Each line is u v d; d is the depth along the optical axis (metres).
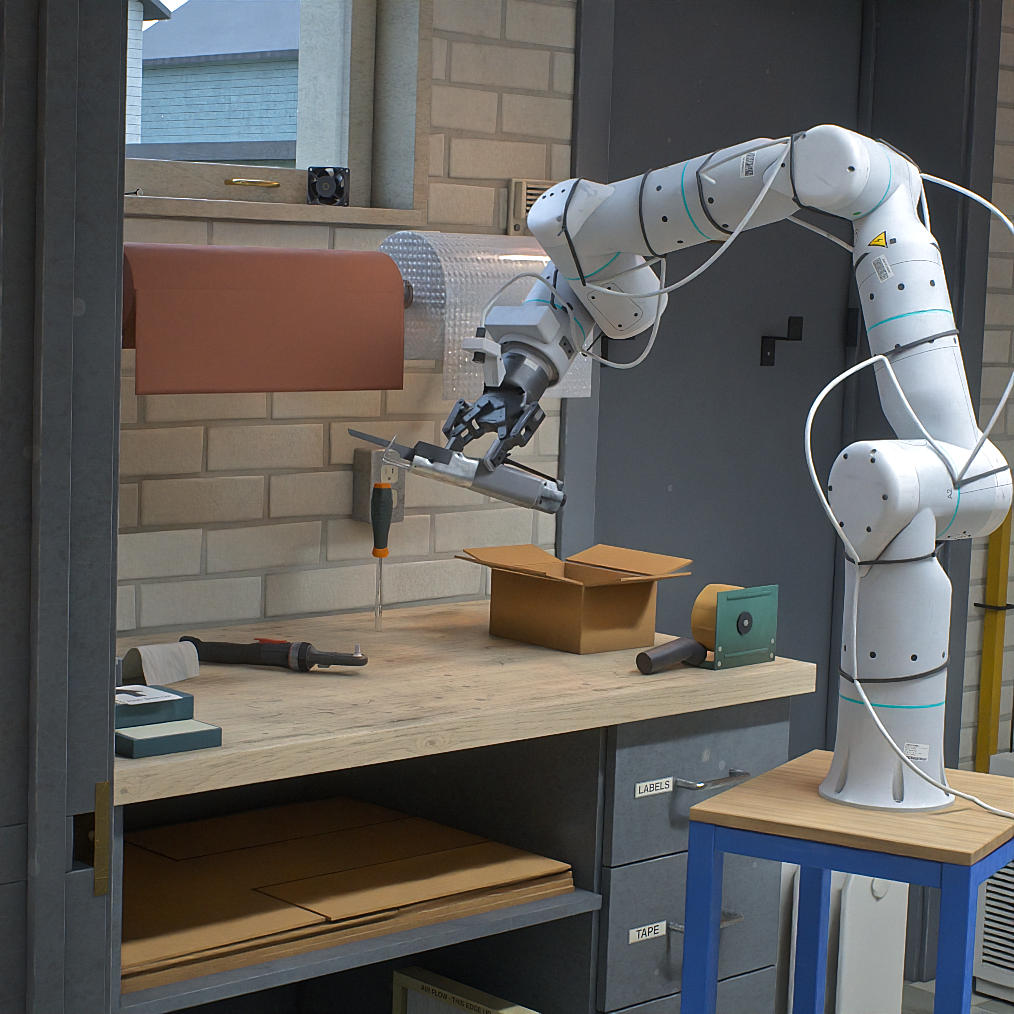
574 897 3.009
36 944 1.716
